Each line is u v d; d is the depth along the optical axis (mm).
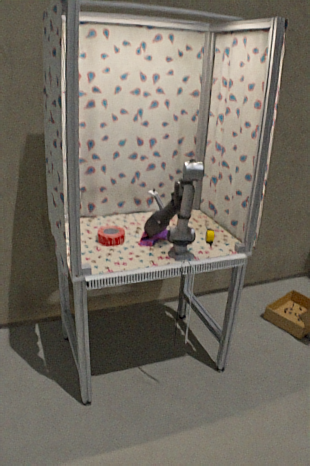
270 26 1420
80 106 1853
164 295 2783
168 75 1938
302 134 2643
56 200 1554
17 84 1861
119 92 1894
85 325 1651
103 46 1755
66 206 2037
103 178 2040
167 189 2225
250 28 1549
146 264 1652
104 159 2000
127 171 2078
